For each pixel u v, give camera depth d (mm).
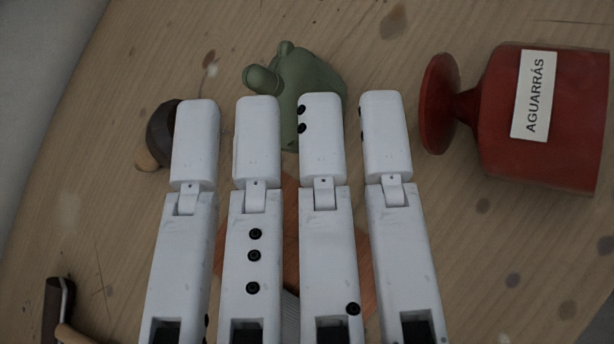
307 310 96
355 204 337
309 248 107
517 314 272
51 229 524
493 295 282
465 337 287
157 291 100
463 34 312
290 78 261
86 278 477
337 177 123
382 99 129
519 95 205
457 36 314
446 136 279
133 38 485
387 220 111
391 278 100
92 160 493
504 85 212
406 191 119
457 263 297
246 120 128
